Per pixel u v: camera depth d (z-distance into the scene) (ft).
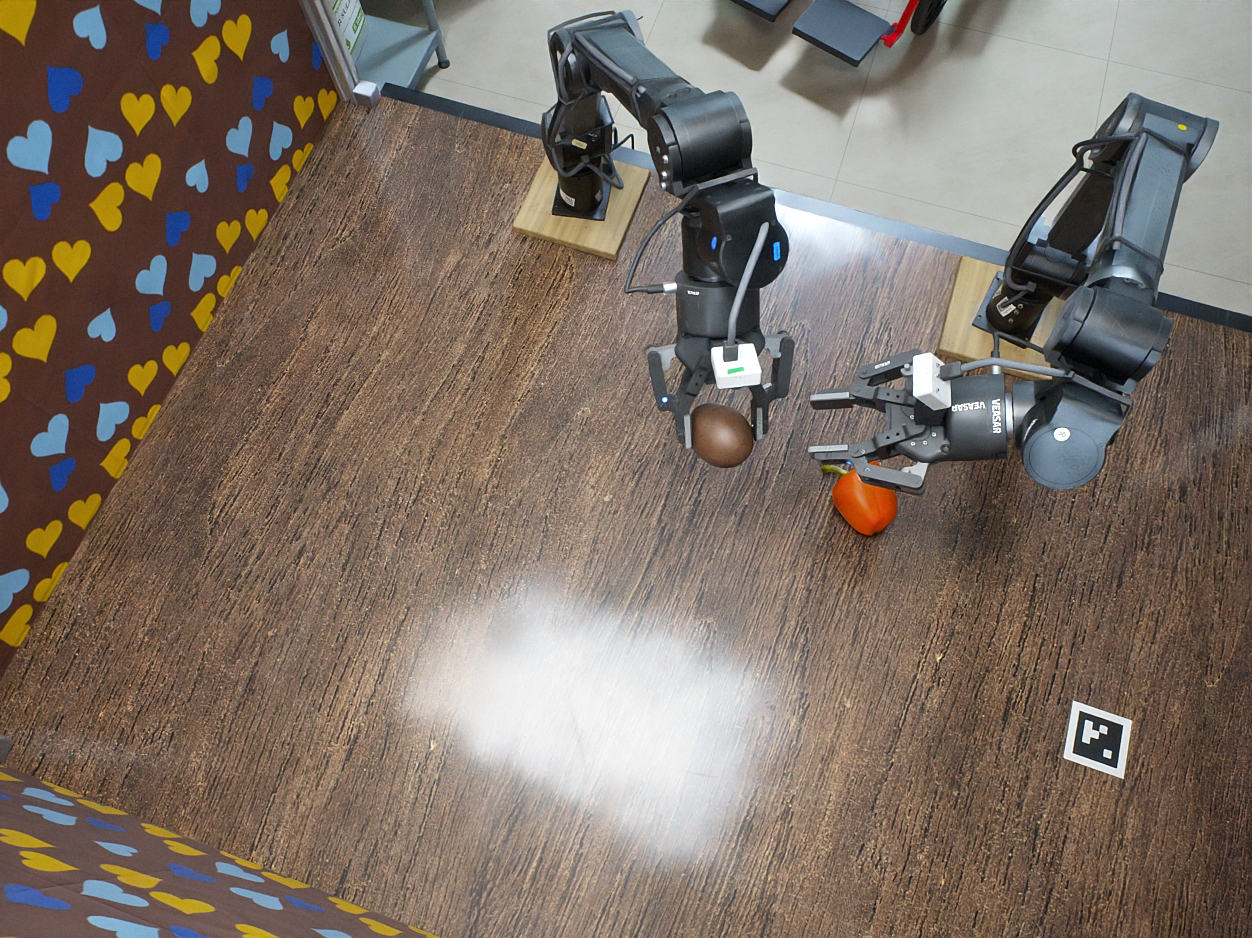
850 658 3.559
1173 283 6.933
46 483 3.474
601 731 3.466
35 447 3.366
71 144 3.107
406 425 3.940
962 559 3.701
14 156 2.911
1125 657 3.552
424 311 4.148
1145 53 7.766
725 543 3.734
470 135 4.514
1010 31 7.870
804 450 3.882
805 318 4.118
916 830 3.329
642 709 3.494
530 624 3.618
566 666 3.556
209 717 3.497
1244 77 7.660
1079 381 2.193
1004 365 2.235
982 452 2.477
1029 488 3.811
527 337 4.094
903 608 3.629
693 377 2.652
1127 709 3.480
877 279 4.190
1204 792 3.369
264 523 3.782
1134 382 2.292
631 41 2.754
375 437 3.921
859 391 2.672
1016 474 3.834
